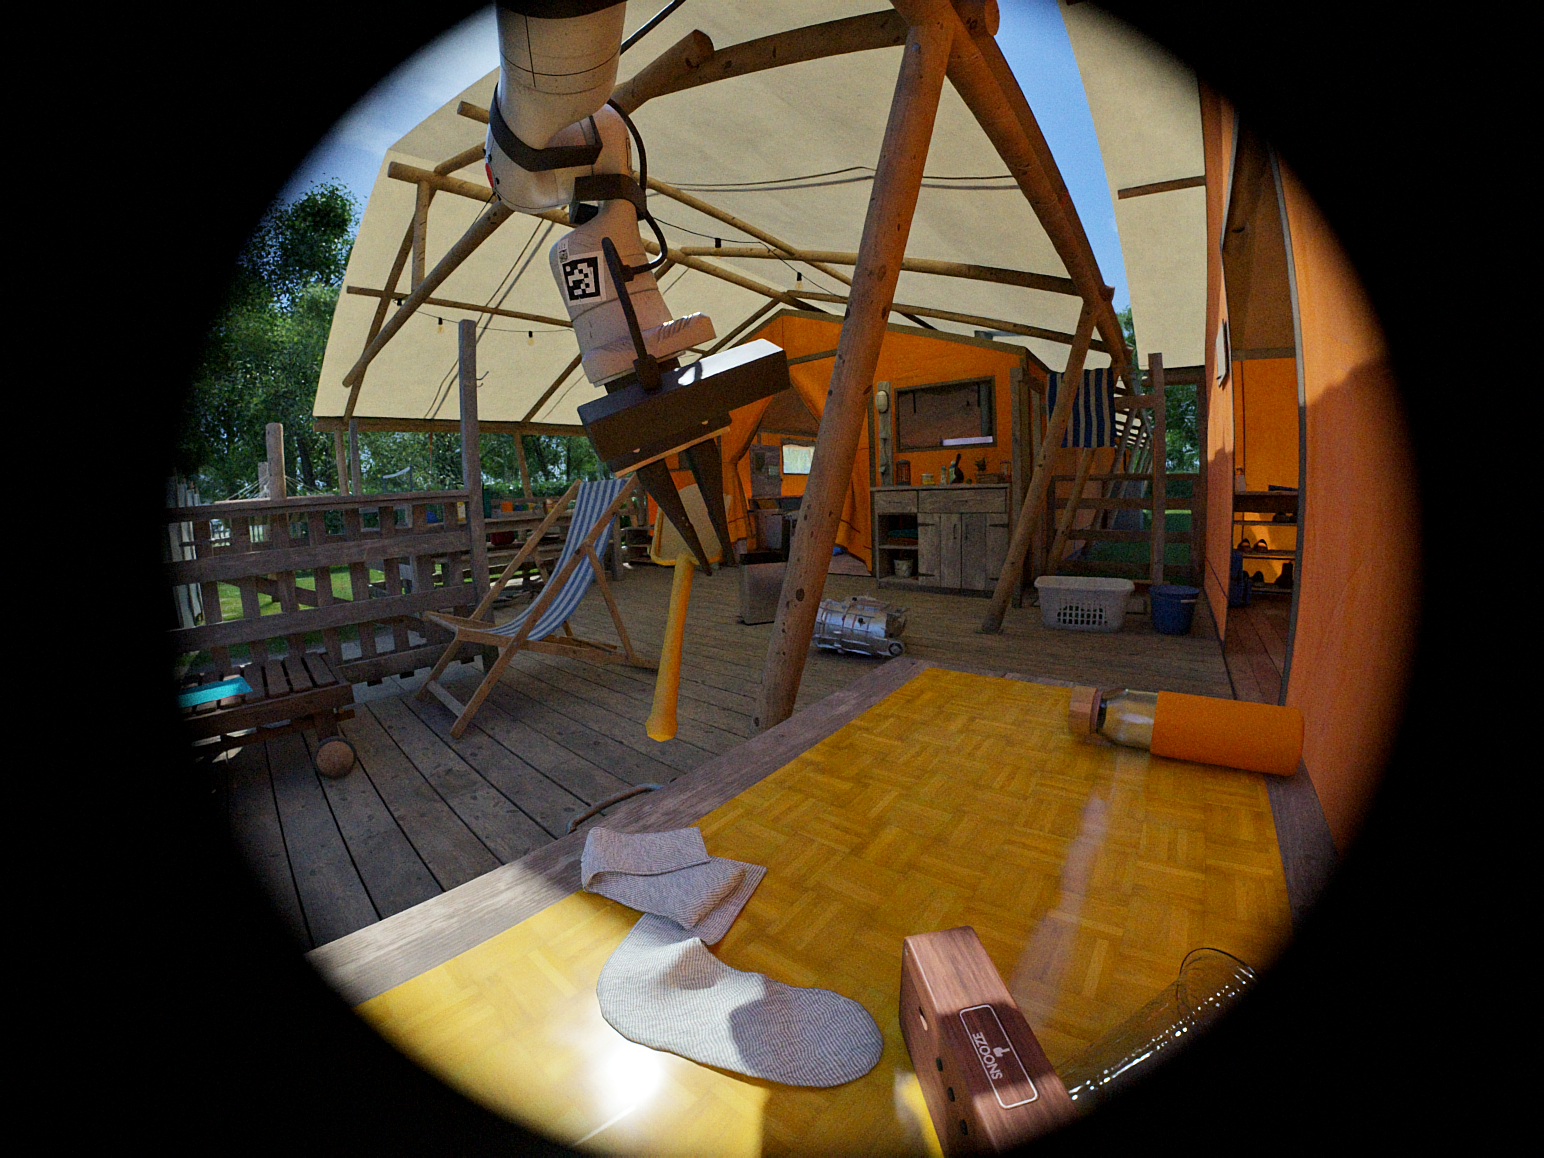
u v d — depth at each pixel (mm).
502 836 1244
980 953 217
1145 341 4105
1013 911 323
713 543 478
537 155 279
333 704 1464
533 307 4483
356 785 1423
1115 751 527
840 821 449
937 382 4603
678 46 1223
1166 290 3432
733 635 3255
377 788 1420
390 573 2208
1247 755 428
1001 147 1242
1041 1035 226
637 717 2042
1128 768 489
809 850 410
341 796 1349
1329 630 789
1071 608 3119
